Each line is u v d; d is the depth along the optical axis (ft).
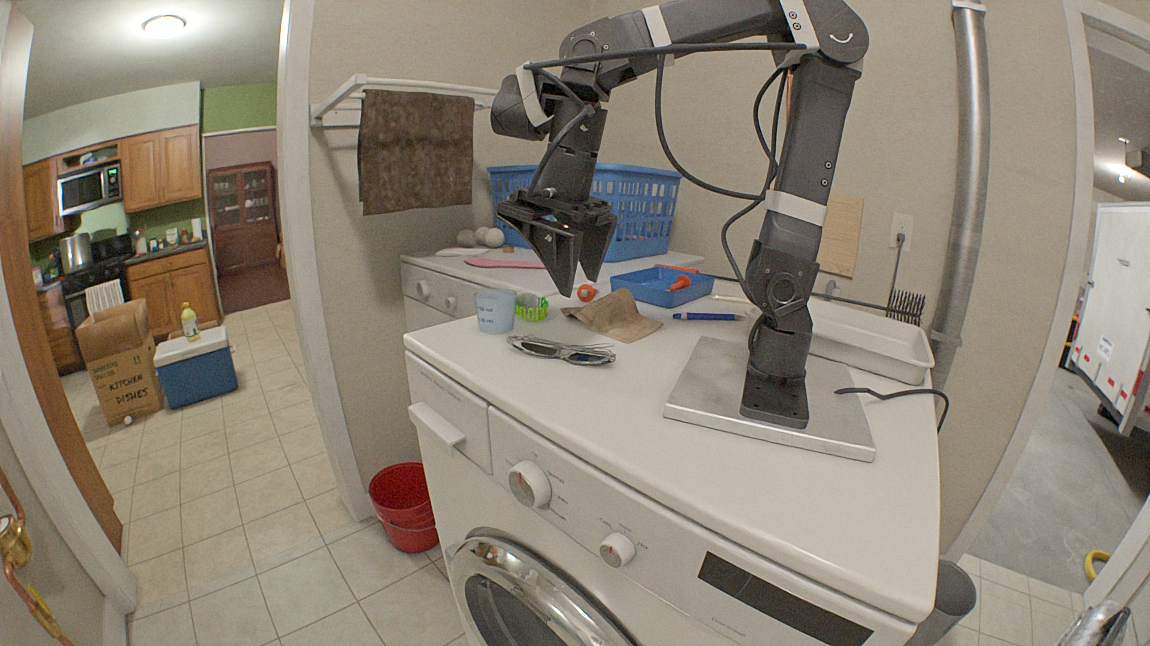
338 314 3.940
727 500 0.933
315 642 2.914
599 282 3.099
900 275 3.336
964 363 2.951
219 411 6.563
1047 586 2.220
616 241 3.981
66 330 6.533
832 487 0.936
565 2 4.713
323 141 3.303
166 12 4.026
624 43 1.106
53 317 6.081
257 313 12.559
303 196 3.291
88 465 2.908
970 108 2.115
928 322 3.199
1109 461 3.534
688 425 1.262
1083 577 1.903
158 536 3.456
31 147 4.366
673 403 1.291
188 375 6.491
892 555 0.679
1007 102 1.940
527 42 4.547
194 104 8.630
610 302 2.158
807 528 0.812
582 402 1.396
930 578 0.585
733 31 1.030
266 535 4.073
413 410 1.876
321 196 3.469
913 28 2.383
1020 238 2.249
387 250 4.162
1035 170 1.934
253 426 6.270
